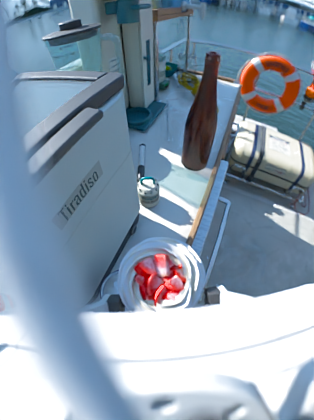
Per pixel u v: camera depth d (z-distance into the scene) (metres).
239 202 1.501
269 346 0.055
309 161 1.256
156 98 0.671
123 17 0.326
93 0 0.290
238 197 1.527
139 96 0.592
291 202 1.494
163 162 0.513
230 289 1.137
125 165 0.245
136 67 0.507
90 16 0.323
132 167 0.272
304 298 0.077
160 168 0.501
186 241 0.374
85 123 0.127
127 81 0.592
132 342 0.066
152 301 0.119
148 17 0.403
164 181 0.477
